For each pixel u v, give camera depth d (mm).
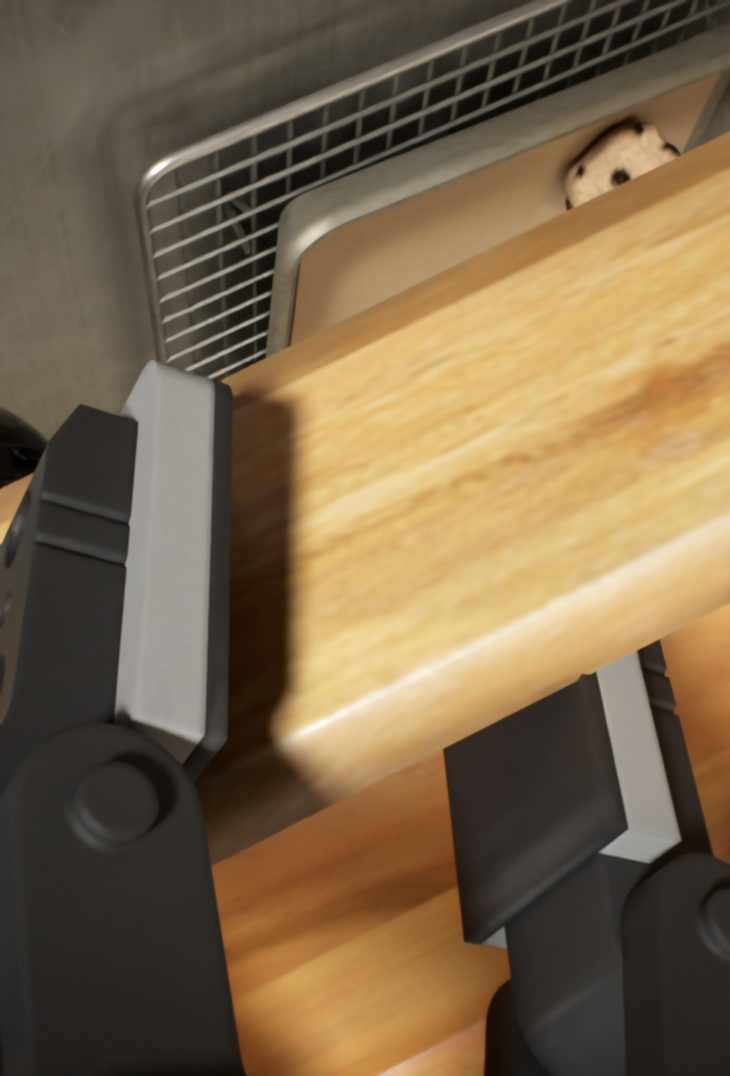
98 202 435
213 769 102
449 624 105
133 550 98
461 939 210
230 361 574
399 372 129
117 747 82
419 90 443
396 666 104
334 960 201
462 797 121
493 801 116
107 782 79
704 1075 88
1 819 78
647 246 131
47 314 472
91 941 74
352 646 106
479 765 120
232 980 195
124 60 387
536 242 137
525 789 112
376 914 197
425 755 108
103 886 76
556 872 105
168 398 106
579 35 507
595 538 106
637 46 494
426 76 475
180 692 88
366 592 110
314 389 131
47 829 77
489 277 135
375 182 453
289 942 194
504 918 111
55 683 89
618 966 98
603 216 137
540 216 559
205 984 75
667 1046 88
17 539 108
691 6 499
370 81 424
